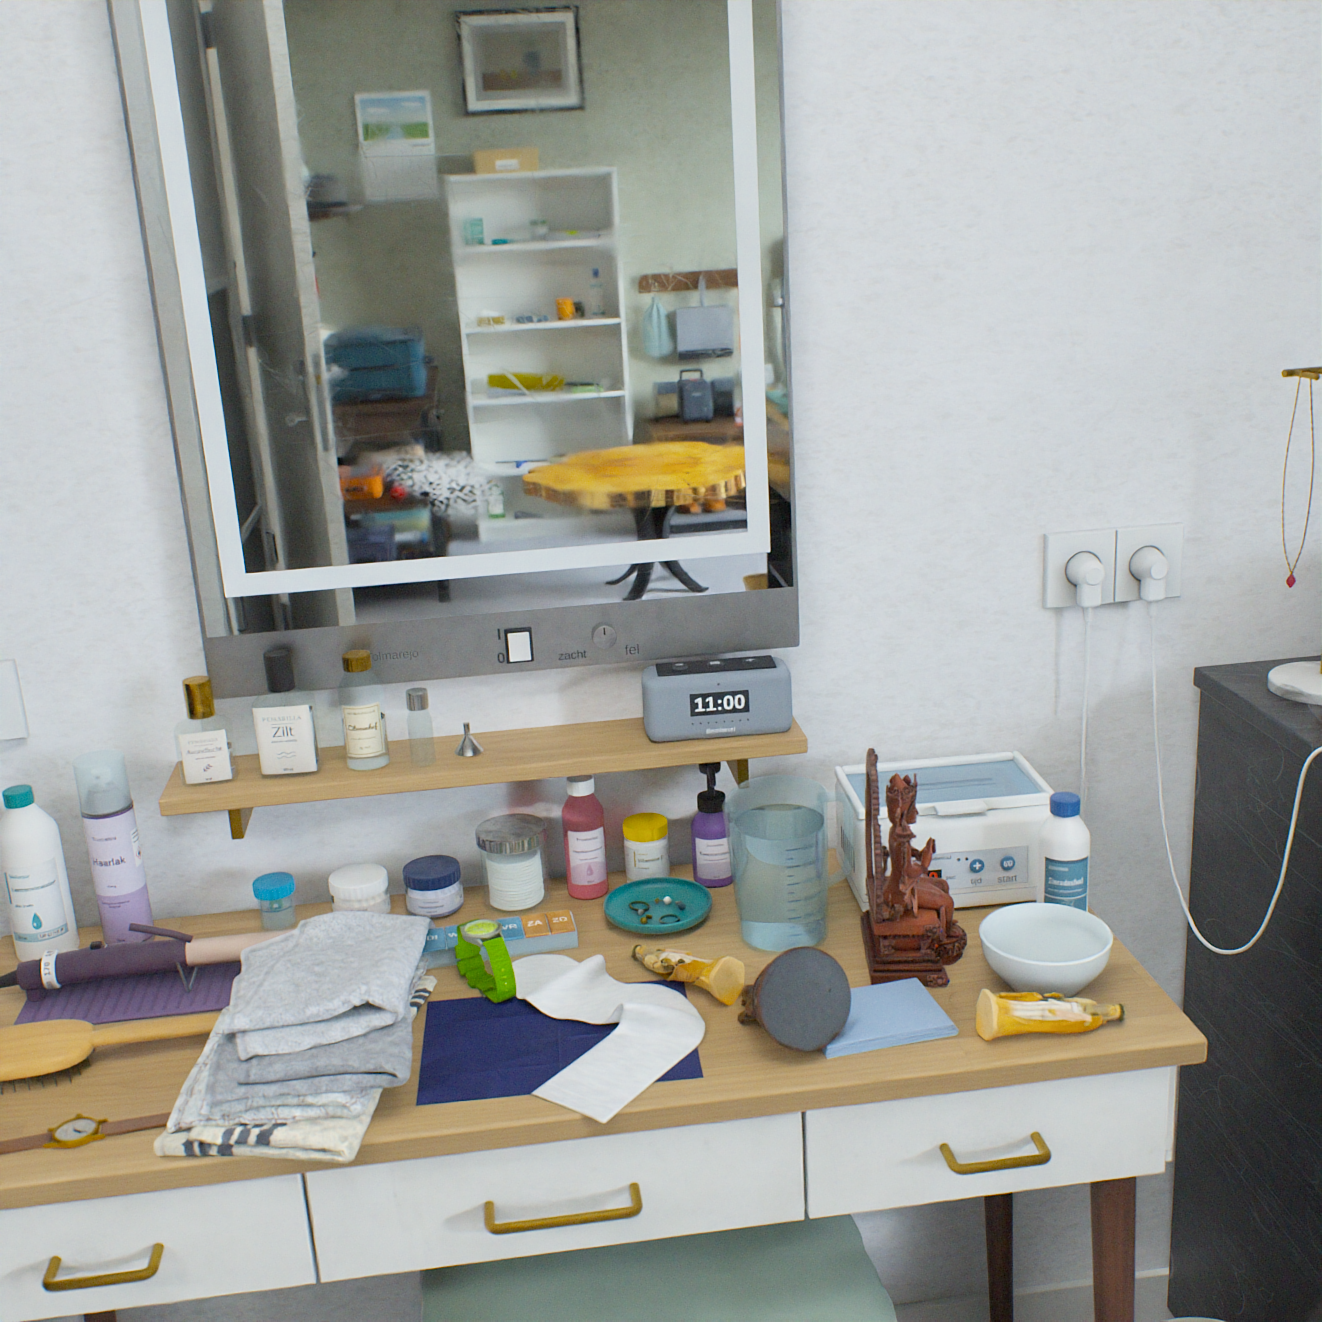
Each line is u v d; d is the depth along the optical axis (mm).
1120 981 1387
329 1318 1806
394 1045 1257
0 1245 1216
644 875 1607
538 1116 1236
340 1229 1251
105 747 1571
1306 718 1517
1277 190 1558
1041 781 1550
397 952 1353
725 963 1377
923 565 1627
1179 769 1737
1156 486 1635
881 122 1489
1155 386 1602
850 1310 1400
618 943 1507
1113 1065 1286
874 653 1649
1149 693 1705
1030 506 1623
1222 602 1684
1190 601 1679
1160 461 1627
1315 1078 1518
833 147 1490
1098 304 1569
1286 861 1493
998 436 1596
